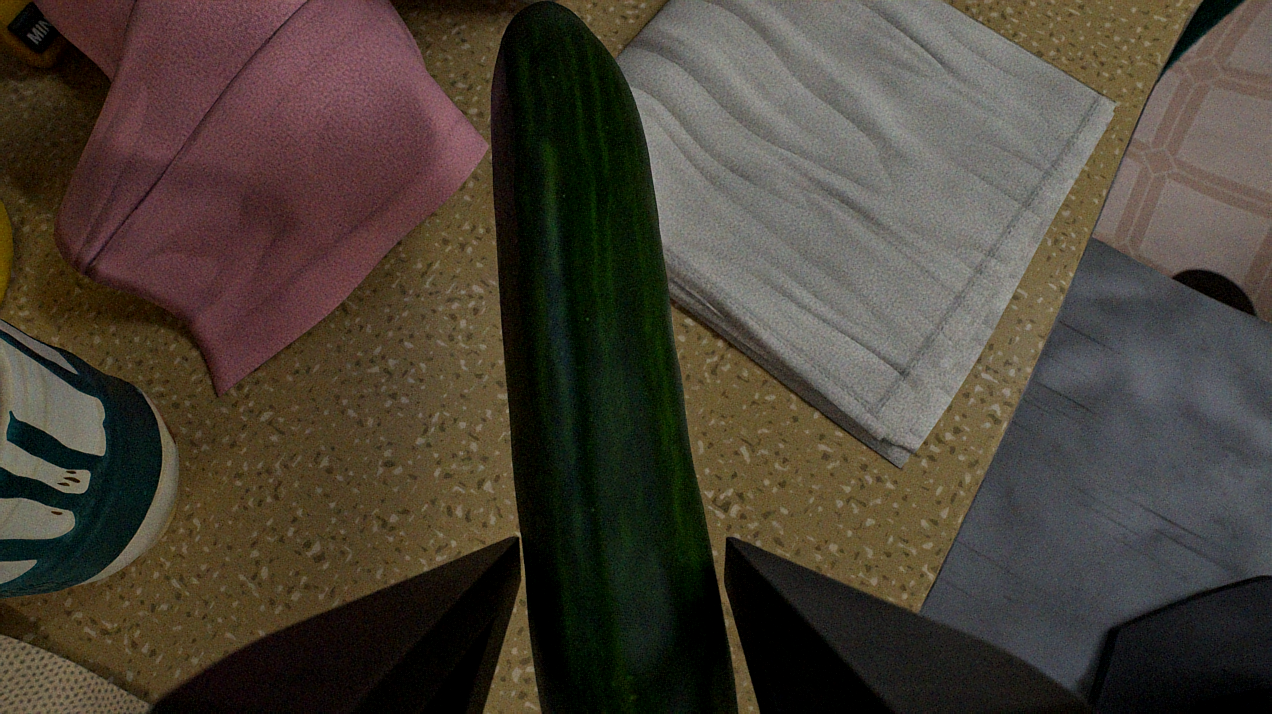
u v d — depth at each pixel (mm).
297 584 248
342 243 261
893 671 79
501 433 261
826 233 273
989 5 307
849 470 251
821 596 104
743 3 294
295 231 259
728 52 290
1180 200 1230
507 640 240
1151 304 407
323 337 275
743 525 247
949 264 266
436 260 282
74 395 194
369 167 242
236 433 265
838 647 86
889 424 251
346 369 271
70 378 196
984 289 263
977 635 361
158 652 243
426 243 284
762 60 293
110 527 207
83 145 307
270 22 220
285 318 271
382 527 253
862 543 244
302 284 268
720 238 273
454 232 285
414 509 254
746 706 231
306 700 72
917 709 70
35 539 182
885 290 264
